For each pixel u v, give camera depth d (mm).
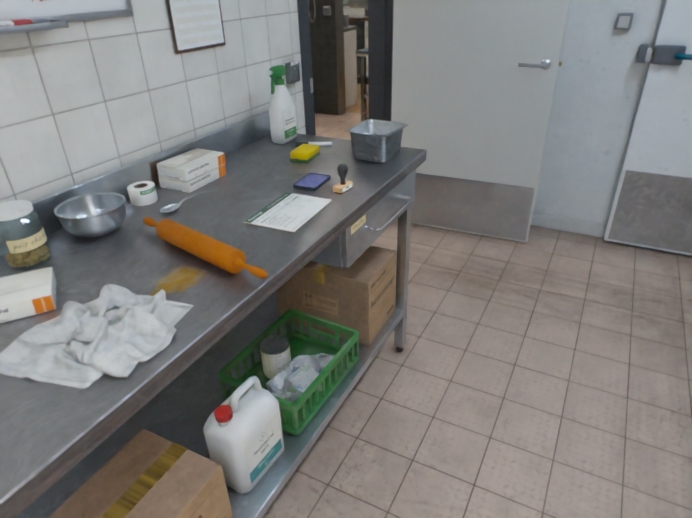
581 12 2594
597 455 1700
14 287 957
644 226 2858
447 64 2723
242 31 1736
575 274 2703
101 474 1177
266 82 1913
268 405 1328
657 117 2590
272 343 1695
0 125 1113
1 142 1123
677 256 2845
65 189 1257
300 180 1493
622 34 2555
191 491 1132
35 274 998
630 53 2576
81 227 1161
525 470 1657
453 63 2708
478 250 2960
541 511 1531
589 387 1976
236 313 953
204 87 1634
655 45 2458
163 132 1524
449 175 3015
